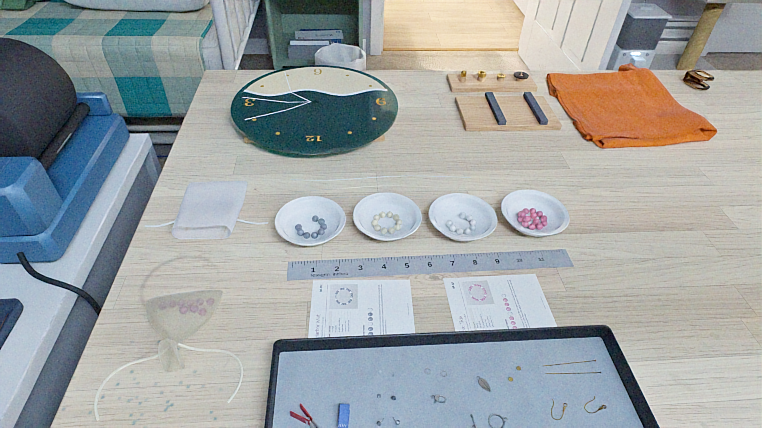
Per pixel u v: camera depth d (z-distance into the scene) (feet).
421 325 1.526
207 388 1.344
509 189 2.049
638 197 2.043
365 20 8.312
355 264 1.700
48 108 1.671
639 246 1.826
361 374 1.365
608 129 2.381
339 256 1.729
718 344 1.516
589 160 2.230
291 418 1.265
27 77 1.624
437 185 2.051
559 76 2.762
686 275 1.726
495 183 2.076
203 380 1.361
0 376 1.347
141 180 2.255
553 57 7.518
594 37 6.343
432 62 8.573
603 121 2.441
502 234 1.845
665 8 8.580
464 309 1.575
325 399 1.307
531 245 1.807
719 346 1.511
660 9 7.969
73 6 5.551
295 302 1.573
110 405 1.298
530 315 1.567
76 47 4.875
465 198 1.902
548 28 7.686
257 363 1.407
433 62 8.575
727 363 1.467
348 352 1.415
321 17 8.129
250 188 1.988
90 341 1.439
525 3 10.202
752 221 1.957
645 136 2.336
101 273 1.868
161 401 1.312
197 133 2.269
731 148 2.352
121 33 5.003
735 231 1.909
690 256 1.797
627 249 1.812
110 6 5.363
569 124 2.458
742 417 1.342
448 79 2.722
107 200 1.901
